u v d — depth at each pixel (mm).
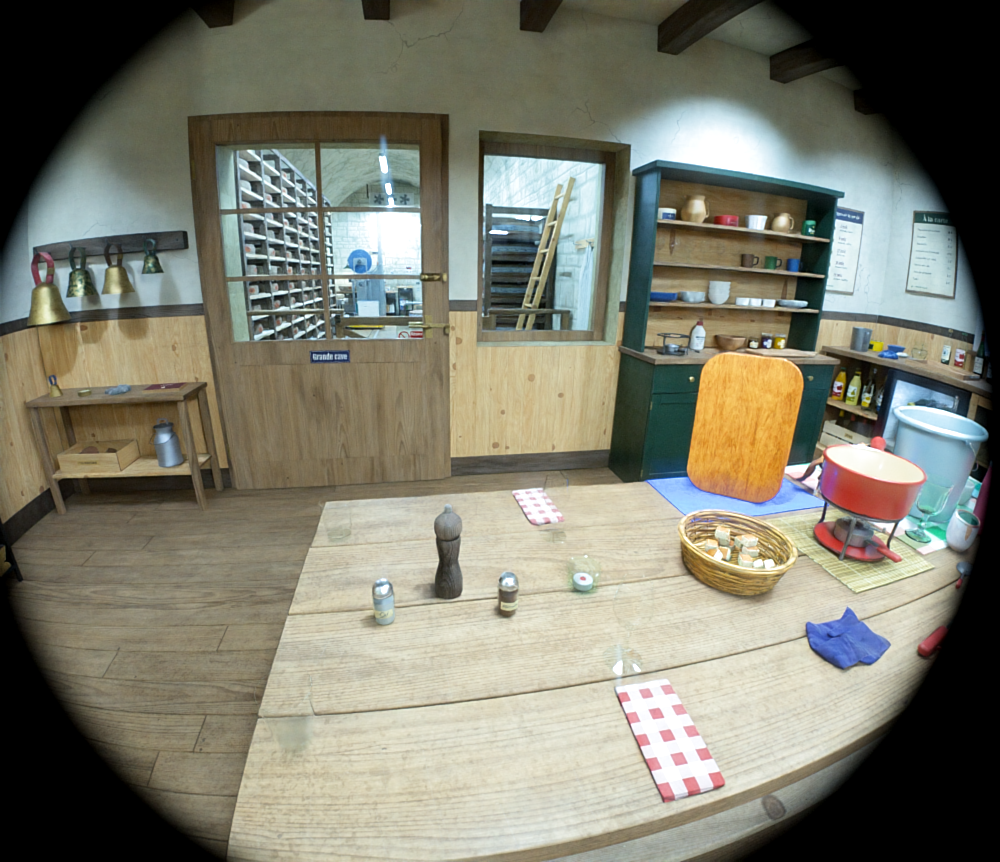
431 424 2868
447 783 499
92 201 2173
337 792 480
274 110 2217
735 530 1055
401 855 415
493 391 2928
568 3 2213
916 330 2929
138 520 2392
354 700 610
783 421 1084
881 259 3107
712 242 2835
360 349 2647
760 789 478
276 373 2604
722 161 2689
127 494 2679
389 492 2828
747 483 1173
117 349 2453
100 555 2047
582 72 2401
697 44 2429
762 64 2516
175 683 1394
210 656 1529
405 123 2303
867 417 2903
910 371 2512
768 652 686
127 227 2260
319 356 2619
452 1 2175
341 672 657
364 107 2291
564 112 2461
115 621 1635
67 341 2378
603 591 850
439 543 793
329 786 486
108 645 1509
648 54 2415
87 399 2210
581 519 1107
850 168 2833
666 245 2793
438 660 687
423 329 2675
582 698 620
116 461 2380
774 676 638
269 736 544
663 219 2495
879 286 3179
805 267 2933
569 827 447
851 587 822
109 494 2664
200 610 1754
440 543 792
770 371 1073
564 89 2419
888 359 2725
